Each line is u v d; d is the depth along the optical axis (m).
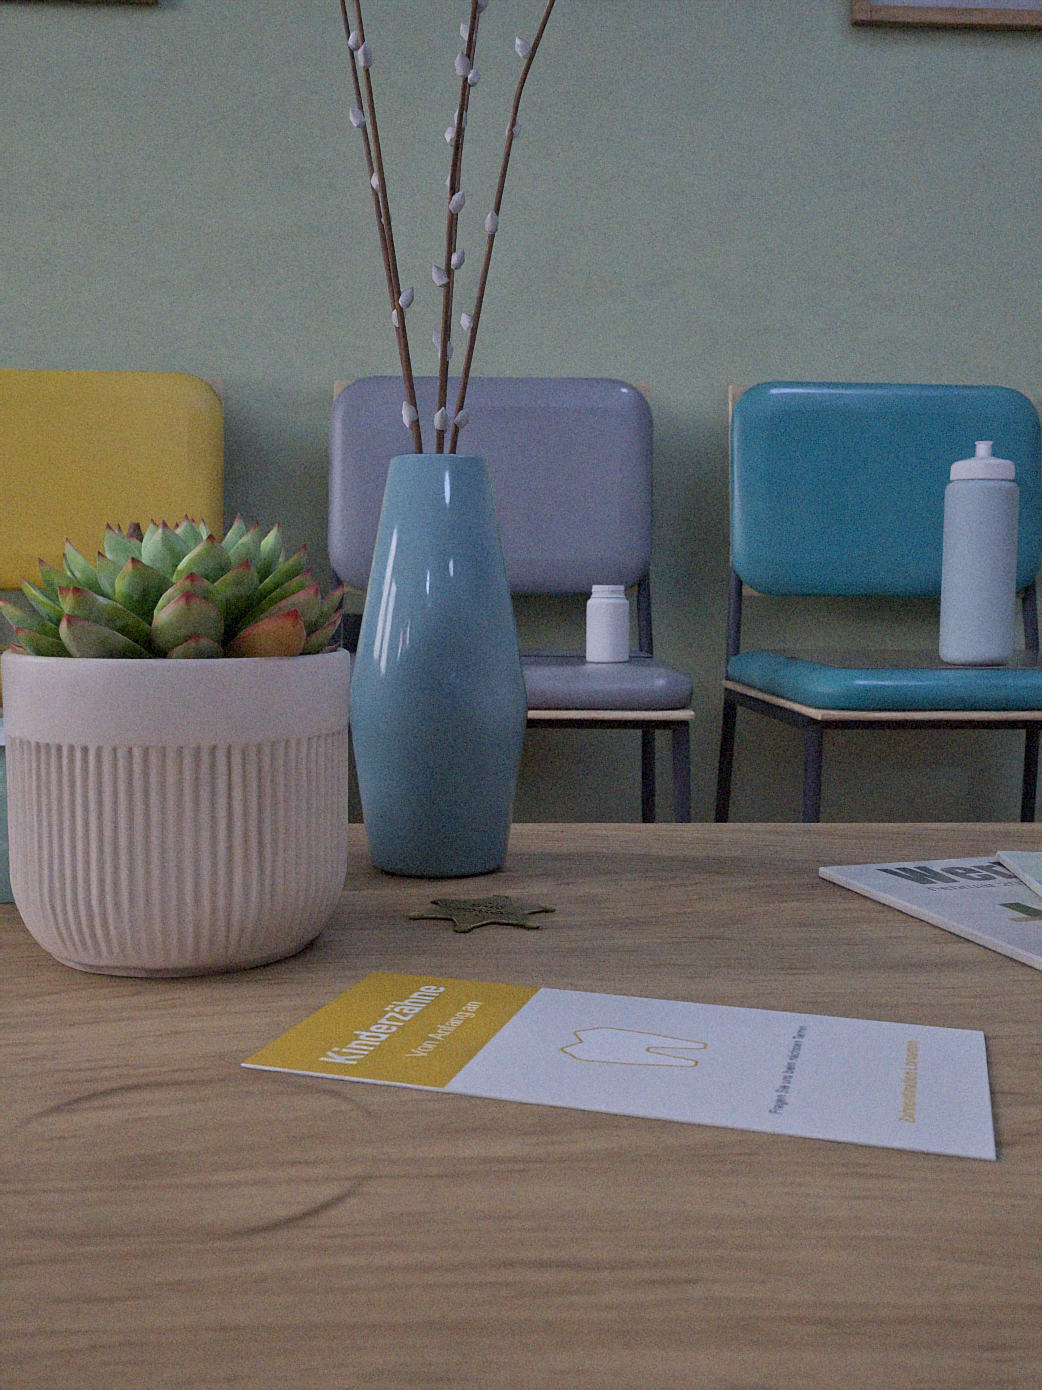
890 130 1.922
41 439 1.791
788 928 0.567
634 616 1.964
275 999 0.467
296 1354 0.255
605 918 0.581
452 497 0.642
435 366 1.918
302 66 1.872
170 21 1.858
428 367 1.918
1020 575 1.865
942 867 0.666
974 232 1.941
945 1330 0.265
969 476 1.493
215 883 0.479
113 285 1.885
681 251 1.922
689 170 1.912
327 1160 0.339
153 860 0.472
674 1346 0.258
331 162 1.886
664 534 1.956
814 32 1.904
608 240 1.915
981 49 1.919
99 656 0.470
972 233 1.941
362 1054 0.411
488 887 0.637
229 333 1.899
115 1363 0.251
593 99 1.897
